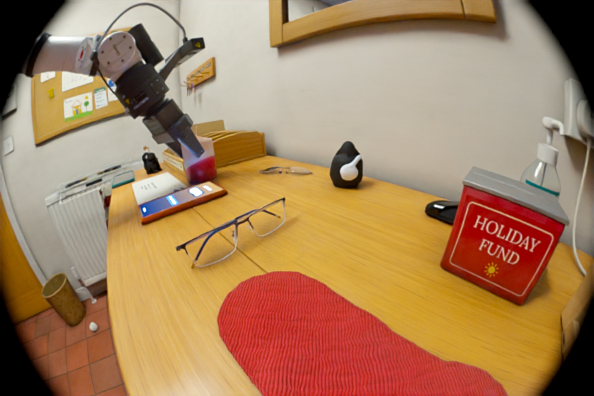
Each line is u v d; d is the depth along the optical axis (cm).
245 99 65.8
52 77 47.1
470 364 8.2
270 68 52.8
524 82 15.5
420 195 32.6
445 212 24.0
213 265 19.4
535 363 5.4
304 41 41.8
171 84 106.7
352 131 42.9
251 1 47.0
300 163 52.4
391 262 18.8
